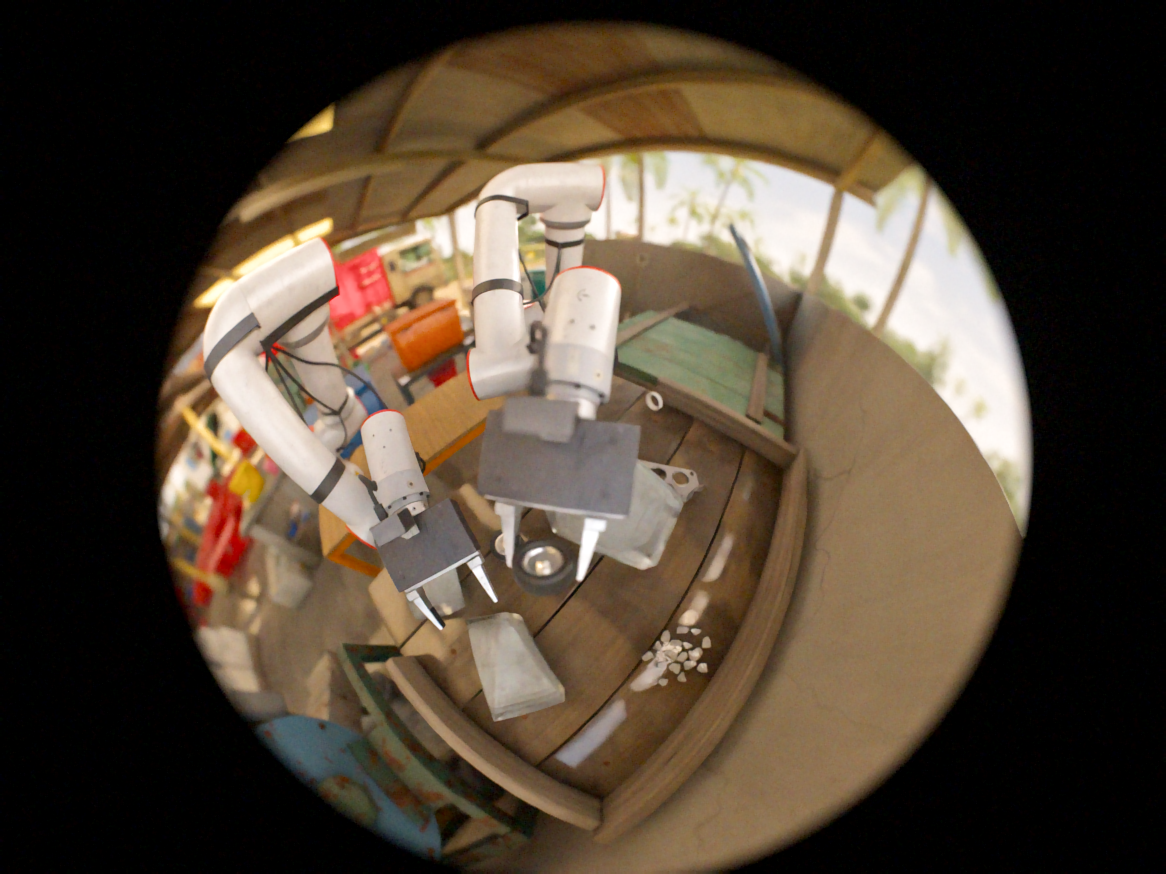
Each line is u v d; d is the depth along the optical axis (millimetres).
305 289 87
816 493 392
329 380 245
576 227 322
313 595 645
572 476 194
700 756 106
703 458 532
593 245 1759
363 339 4012
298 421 140
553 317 189
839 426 372
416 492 242
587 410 199
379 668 371
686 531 423
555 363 181
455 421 578
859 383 304
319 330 156
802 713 82
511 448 197
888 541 127
